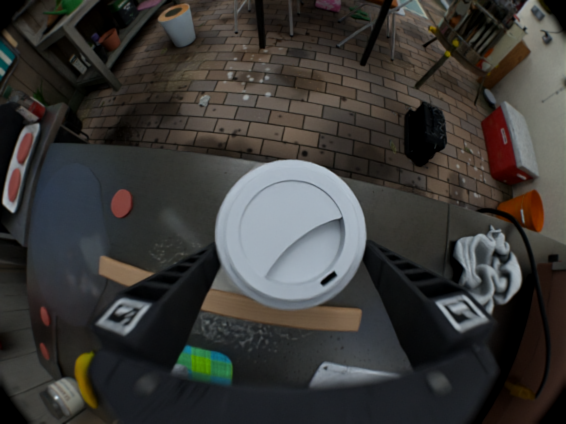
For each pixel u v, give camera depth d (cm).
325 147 119.6
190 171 27.1
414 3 159.3
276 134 120.6
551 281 16.1
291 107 123.8
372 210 26.5
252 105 123.9
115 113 124.7
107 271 23.2
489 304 20.6
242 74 128.3
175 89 126.8
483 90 135.7
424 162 111.9
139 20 120.5
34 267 23.5
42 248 24.4
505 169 102.1
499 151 107.3
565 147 51.9
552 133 64.2
